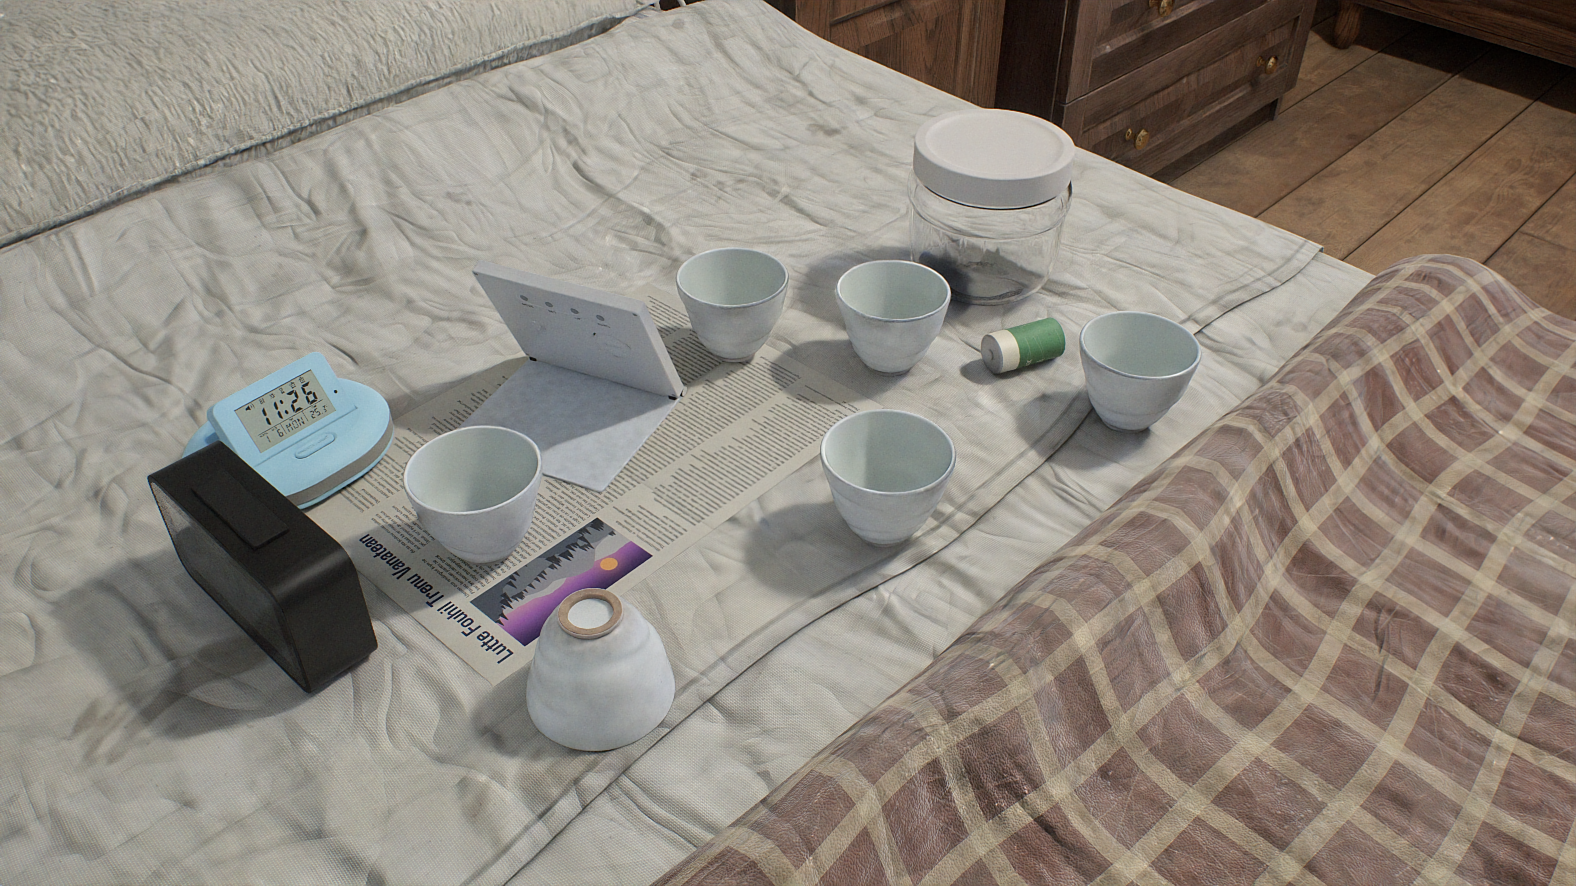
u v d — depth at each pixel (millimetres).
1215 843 530
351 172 930
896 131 1075
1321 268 917
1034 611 576
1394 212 2151
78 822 543
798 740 586
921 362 817
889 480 699
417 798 557
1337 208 2158
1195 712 580
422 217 923
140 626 635
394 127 961
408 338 835
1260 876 518
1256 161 2292
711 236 940
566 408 773
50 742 575
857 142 1058
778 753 581
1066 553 623
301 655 578
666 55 1107
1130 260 916
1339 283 900
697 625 639
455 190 952
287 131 952
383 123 959
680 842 544
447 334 838
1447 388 767
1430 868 521
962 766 524
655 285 887
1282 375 723
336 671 600
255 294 864
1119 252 925
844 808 492
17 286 802
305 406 717
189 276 856
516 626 637
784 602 652
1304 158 2304
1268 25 2166
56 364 789
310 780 564
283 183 915
